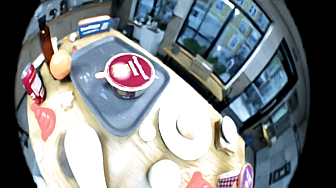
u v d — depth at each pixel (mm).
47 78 139
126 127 200
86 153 90
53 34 565
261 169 1024
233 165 238
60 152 93
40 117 65
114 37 359
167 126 234
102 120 169
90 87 211
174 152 192
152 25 1836
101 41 321
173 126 246
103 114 192
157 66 347
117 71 212
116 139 180
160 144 212
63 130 123
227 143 247
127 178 143
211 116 334
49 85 138
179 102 294
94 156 101
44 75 132
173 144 209
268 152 1100
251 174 120
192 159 195
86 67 237
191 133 222
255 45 955
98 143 122
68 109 154
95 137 121
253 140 1528
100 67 260
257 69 1035
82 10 884
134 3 1709
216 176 200
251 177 114
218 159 237
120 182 132
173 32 1677
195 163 210
